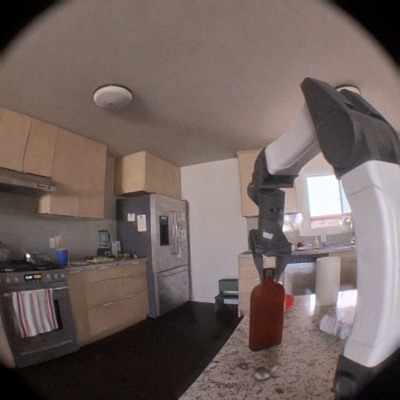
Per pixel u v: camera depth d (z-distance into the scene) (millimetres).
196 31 1083
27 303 1246
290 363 365
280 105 2001
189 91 1807
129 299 2569
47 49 958
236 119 2359
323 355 357
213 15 938
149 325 2650
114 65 1342
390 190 143
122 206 3260
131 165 3248
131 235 3140
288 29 980
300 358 375
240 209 3623
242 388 307
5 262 1405
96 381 1241
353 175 173
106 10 796
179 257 3491
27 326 1176
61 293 1651
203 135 2790
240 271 2923
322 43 1029
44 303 1397
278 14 864
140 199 3123
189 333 2404
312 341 439
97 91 1598
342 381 134
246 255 2883
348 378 126
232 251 3615
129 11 847
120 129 2449
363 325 146
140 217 3082
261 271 467
